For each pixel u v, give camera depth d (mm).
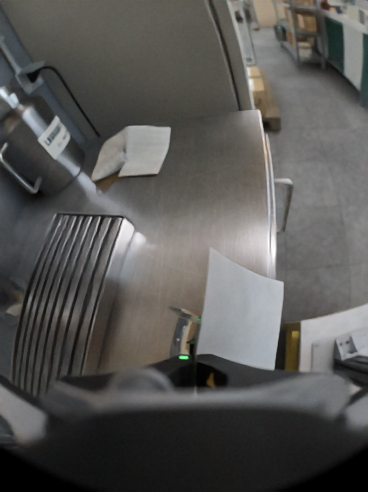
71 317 224
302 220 1133
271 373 50
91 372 161
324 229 1044
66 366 158
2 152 271
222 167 304
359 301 712
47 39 375
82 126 663
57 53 420
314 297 850
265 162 284
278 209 1236
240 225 241
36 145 329
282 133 1608
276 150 1521
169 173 332
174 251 249
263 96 1455
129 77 487
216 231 247
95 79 498
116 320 213
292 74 2181
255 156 296
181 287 218
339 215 1048
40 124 324
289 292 923
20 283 280
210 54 405
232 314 127
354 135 1331
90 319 195
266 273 197
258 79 1536
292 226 1137
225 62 415
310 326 457
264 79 1983
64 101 573
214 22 336
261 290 176
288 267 1007
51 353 174
